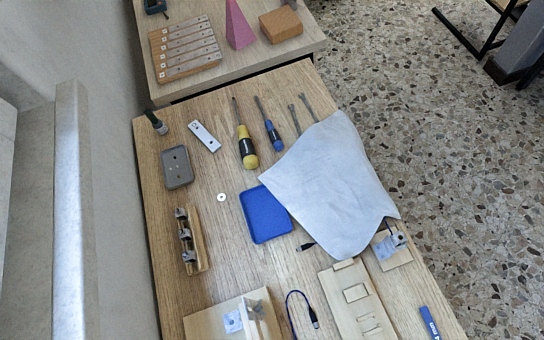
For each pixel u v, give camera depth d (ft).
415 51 5.808
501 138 4.800
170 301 1.774
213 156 2.185
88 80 2.050
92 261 1.243
